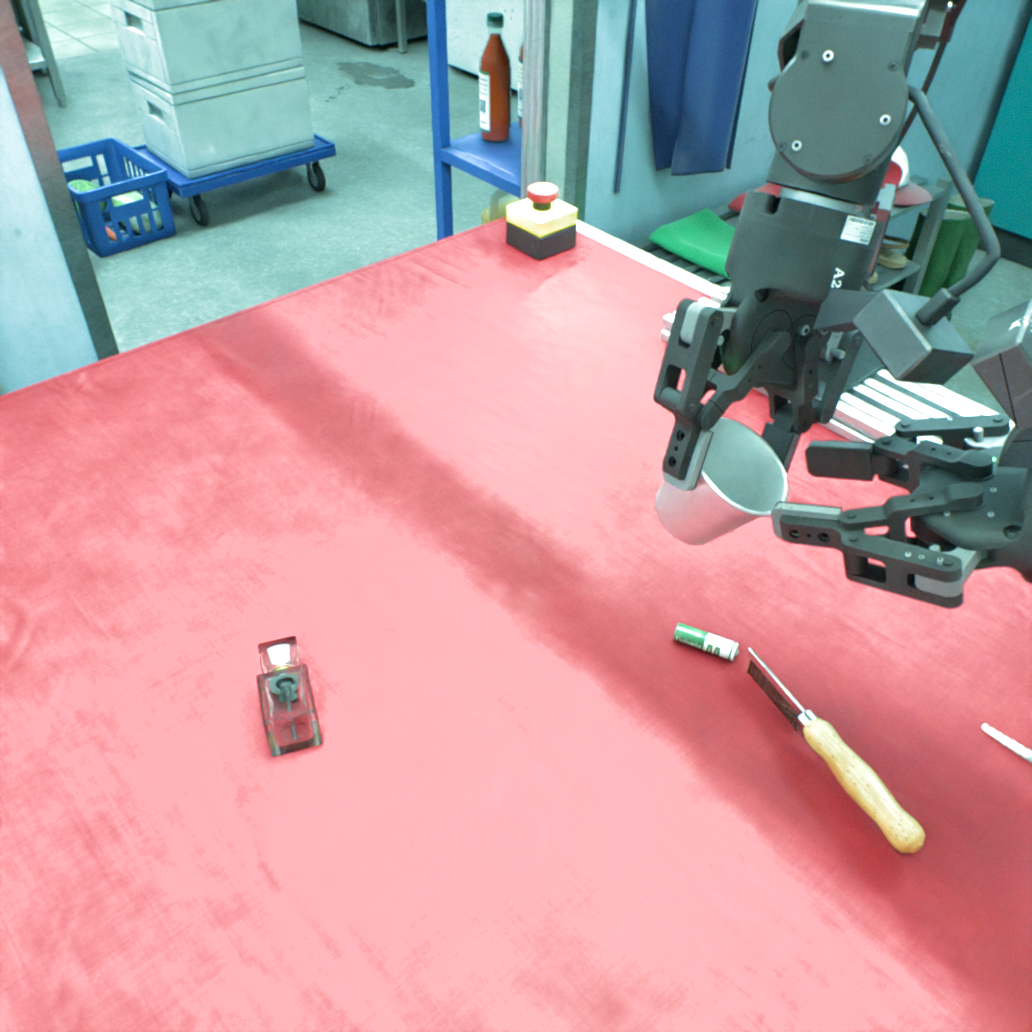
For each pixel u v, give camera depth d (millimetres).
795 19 452
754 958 555
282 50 3061
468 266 1216
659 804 632
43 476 883
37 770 645
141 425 946
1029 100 2788
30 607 758
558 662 723
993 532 452
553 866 597
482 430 948
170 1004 532
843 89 410
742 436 578
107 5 5350
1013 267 3036
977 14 2557
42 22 3831
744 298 500
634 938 563
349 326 1098
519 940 562
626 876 593
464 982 543
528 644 736
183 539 821
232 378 1013
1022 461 446
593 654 729
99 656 721
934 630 753
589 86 1750
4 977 542
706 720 684
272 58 3052
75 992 536
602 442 935
